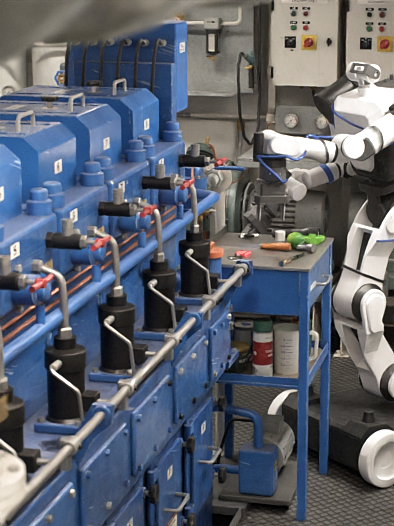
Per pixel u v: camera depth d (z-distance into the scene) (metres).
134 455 3.573
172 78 4.496
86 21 0.883
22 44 0.683
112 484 3.396
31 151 3.486
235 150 7.053
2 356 2.925
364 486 5.091
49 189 3.459
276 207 5.283
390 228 5.125
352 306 5.137
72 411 3.309
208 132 7.065
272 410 5.443
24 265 3.233
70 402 3.303
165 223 4.397
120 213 3.704
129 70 4.518
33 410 3.439
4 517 2.565
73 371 3.284
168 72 4.489
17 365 3.322
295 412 5.348
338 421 5.179
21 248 3.210
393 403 5.436
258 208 4.806
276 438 4.992
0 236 3.108
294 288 4.630
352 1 6.456
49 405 3.326
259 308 4.673
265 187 4.782
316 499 4.979
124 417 3.502
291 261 4.687
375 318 5.150
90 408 3.126
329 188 6.981
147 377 3.712
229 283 4.203
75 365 3.284
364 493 5.030
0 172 3.261
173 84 4.511
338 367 6.429
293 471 5.095
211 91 6.692
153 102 4.412
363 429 5.070
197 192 4.727
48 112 3.911
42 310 3.179
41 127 3.643
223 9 6.617
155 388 3.734
